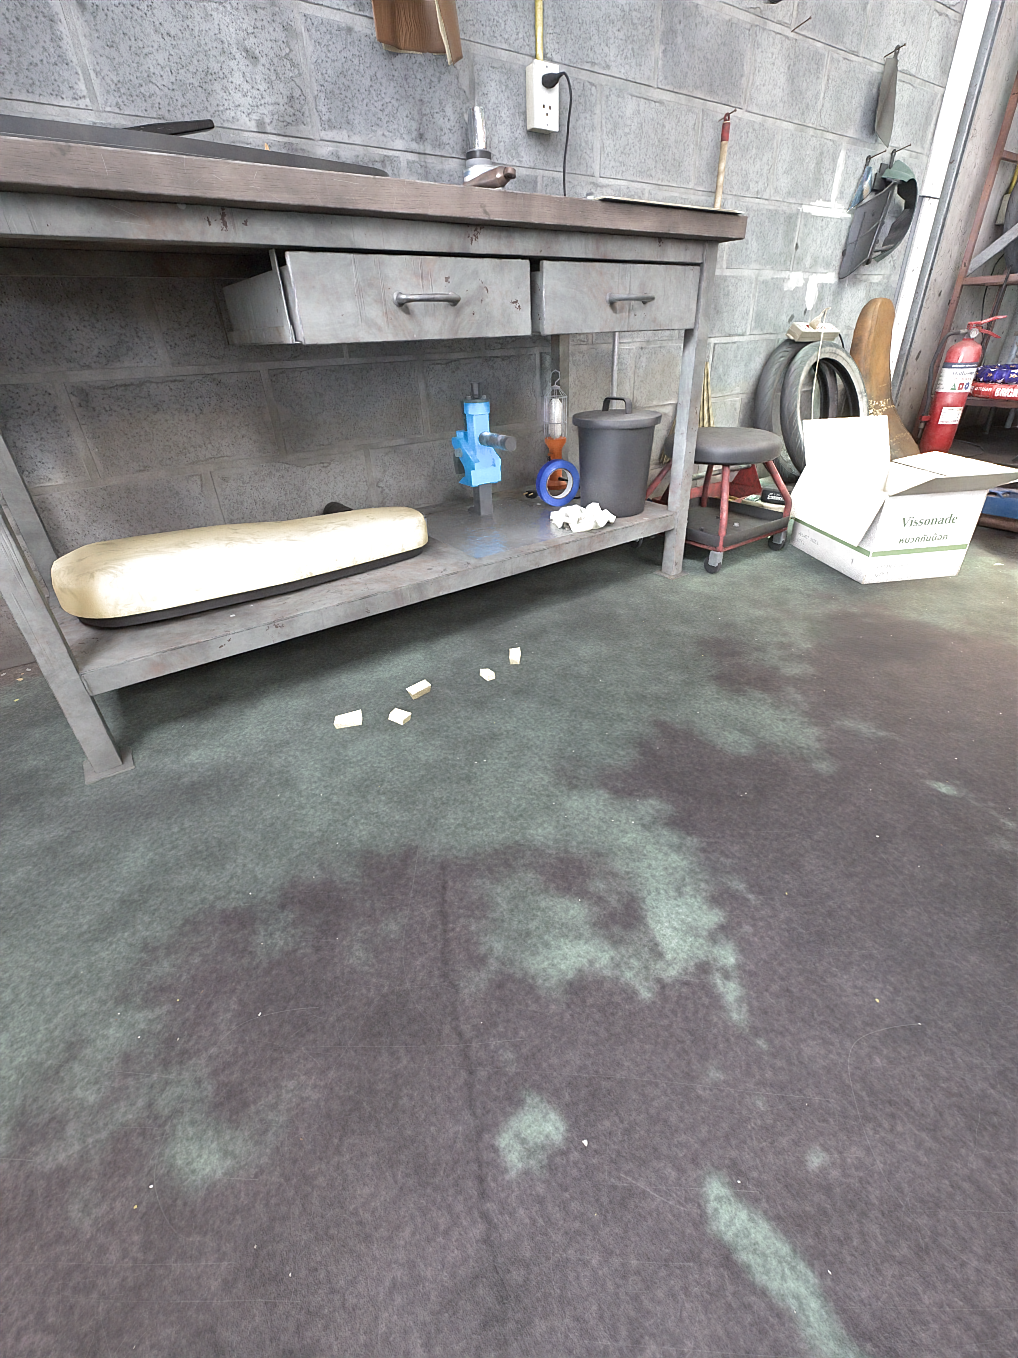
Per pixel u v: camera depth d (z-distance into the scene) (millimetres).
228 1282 434
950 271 2855
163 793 911
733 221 1210
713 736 990
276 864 780
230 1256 446
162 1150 506
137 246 1048
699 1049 562
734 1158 488
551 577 1657
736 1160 487
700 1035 574
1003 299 3283
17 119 622
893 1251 436
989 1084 529
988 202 2809
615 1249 442
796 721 1019
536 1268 435
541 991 617
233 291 1099
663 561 1631
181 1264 443
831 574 1605
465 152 1408
